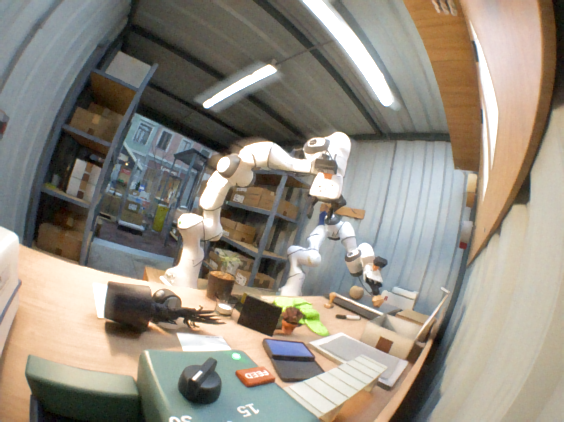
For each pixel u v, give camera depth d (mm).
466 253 1158
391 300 1217
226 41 1346
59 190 974
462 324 403
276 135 2897
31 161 661
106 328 275
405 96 1329
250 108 2397
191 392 110
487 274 287
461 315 526
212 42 1377
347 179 2165
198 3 972
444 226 1383
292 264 1483
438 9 120
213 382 126
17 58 193
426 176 1586
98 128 1074
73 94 828
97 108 1191
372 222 1844
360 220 1930
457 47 447
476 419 55
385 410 173
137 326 301
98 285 391
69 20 371
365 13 811
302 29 1103
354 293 1014
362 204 1969
